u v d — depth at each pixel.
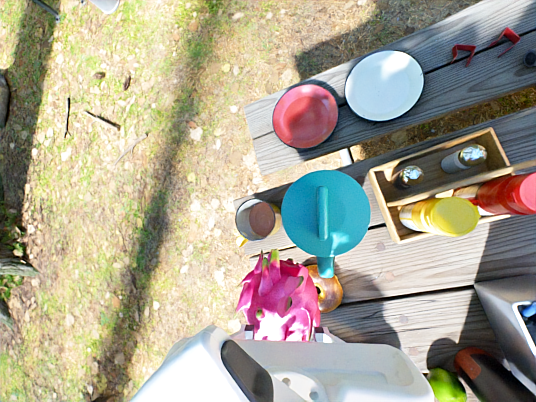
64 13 1.955
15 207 2.037
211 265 1.446
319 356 0.195
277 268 0.269
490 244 0.441
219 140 1.468
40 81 2.012
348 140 0.821
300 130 0.865
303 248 0.337
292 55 1.353
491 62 0.709
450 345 0.452
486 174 0.322
